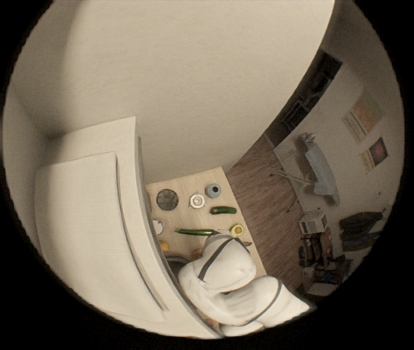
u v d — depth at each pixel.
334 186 0.727
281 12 0.093
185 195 0.558
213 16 0.104
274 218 1.251
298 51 0.176
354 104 0.488
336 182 0.790
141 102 0.188
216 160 0.590
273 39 0.148
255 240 1.042
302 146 1.412
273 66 0.209
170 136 0.301
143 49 0.117
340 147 0.772
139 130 0.242
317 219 0.832
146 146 0.299
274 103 0.340
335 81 0.669
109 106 0.162
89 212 0.072
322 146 1.062
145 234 0.095
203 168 0.628
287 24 0.115
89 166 0.105
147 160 0.361
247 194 1.471
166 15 0.088
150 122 0.236
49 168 0.066
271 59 0.191
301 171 1.441
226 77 0.208
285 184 1.632
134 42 0.103
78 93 0.108
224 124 0.343
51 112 0.084
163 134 0.285
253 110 0.333
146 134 0.261
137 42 0.105
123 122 0.189
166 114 0.236
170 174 0.541
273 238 1.043
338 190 0.728
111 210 0.083
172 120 0.257
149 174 0.463
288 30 0.127
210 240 0.159
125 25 0.076
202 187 0.600
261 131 0.493
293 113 2.539
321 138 1.071
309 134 1.144
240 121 0.360
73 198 0.072
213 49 0.152
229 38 0.140
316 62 1.525
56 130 0.114
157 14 0.082
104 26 0.061
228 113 0.306
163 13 0.084
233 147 0.523
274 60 0.194
